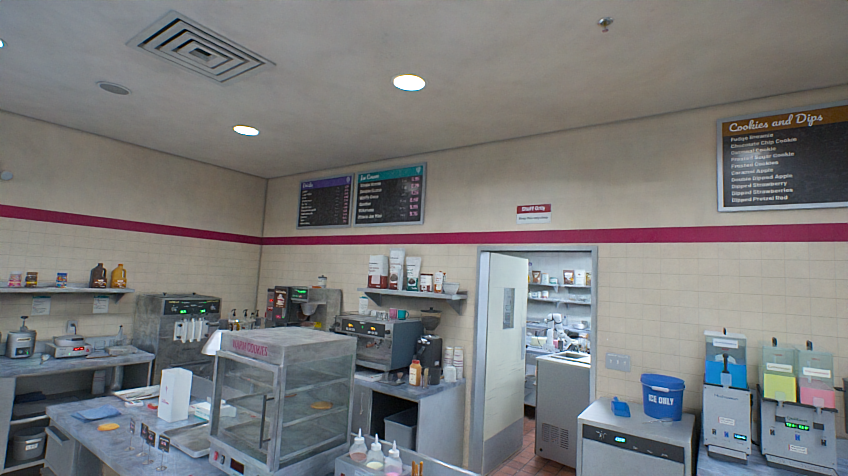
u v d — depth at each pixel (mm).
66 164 3982
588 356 4459
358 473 1594
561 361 4077
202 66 2626
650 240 2943
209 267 5100
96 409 2369
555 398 4075
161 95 3128
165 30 2310
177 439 2021
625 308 2991
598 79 2536
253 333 1851
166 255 4701
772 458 2157
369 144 4029
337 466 1662
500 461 3989
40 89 3137
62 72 2832
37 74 2884
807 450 2123
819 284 2413
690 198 2830
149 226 4561
